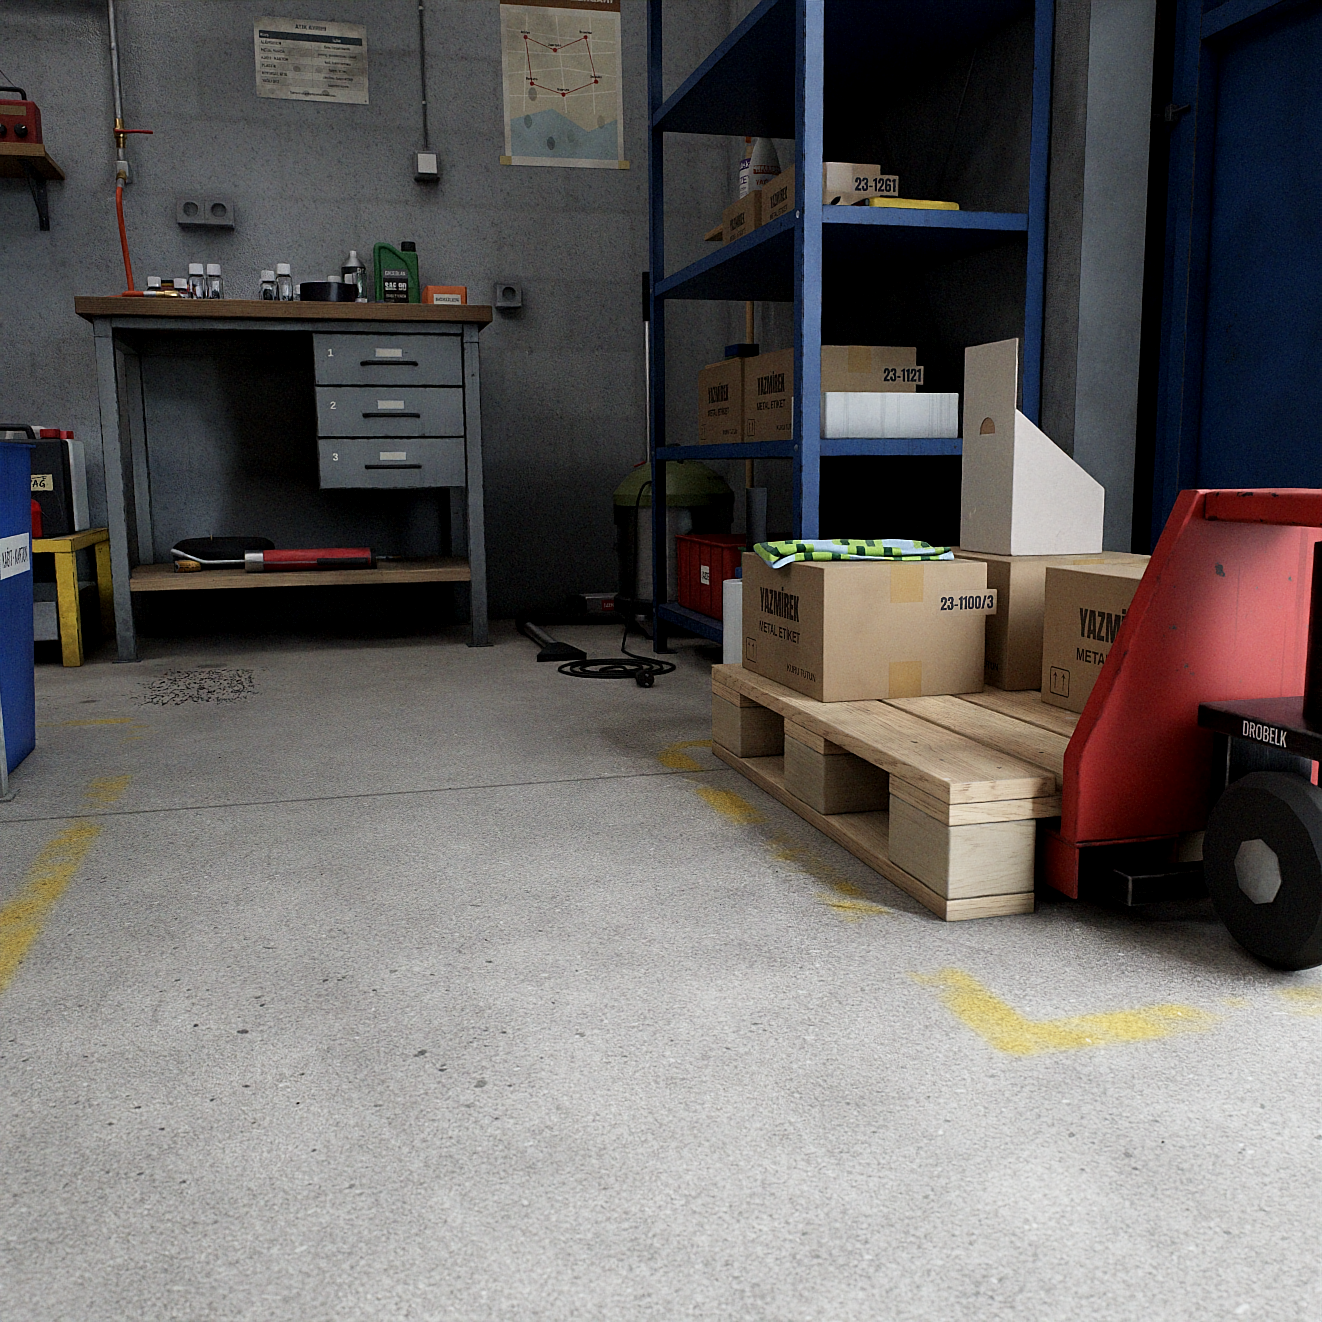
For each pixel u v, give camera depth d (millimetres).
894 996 1110
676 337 3880
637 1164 848
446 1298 713
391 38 3552
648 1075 971
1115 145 2102
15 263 3392
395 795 1805
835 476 3159
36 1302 713
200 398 3558
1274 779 1143
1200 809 1293
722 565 2734
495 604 3855
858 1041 1025
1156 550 1263
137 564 3578
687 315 3879
